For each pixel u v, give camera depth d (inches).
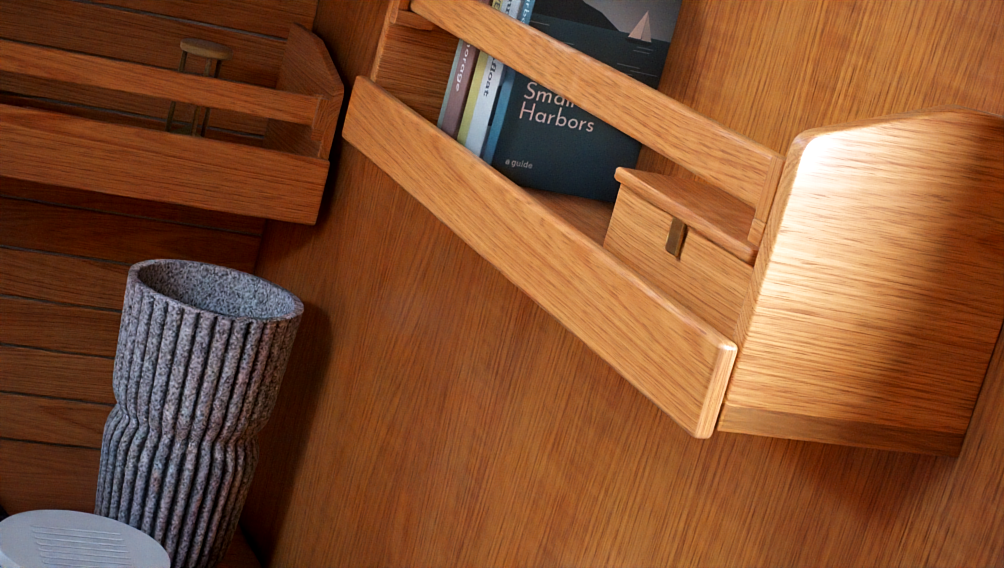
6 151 68.68
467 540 58.43
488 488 57.58
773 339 34.79
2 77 76.13
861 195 34.50
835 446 41.41
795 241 34.27
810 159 33.83
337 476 69.75
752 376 34.88
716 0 49.11
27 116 68.56
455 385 61.00
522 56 46.41
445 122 53.35
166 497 69.39
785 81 45.47
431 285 64.08
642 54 50.83
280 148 78.56
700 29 49.67
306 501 72.49
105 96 78.03
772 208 34.31
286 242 79.39
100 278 80.49
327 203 75.25
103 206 79.52
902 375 36.22
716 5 49.07
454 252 62.67
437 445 61.64
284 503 74.84
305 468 73.13
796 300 34.70
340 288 72.39
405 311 65.90
